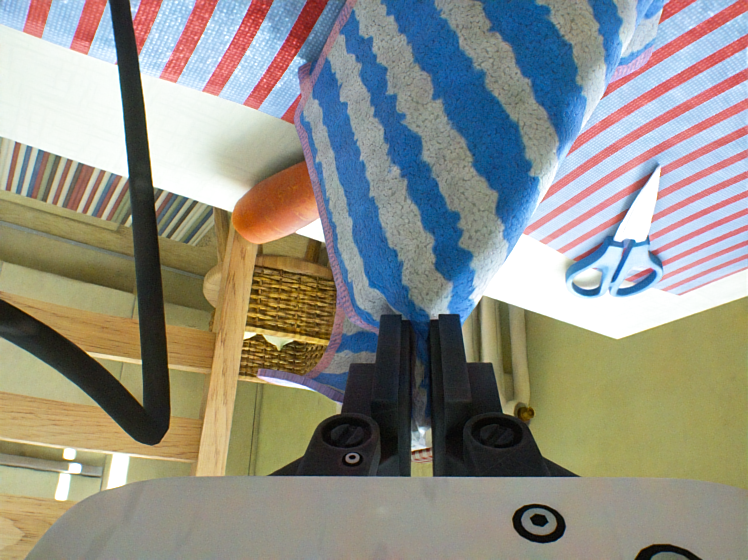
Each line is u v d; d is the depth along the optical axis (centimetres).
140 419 7.3
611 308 42.1
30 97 24.1
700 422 82.0
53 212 181.3
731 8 19.2
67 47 21.5
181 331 77.6
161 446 72.6
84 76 23.1
